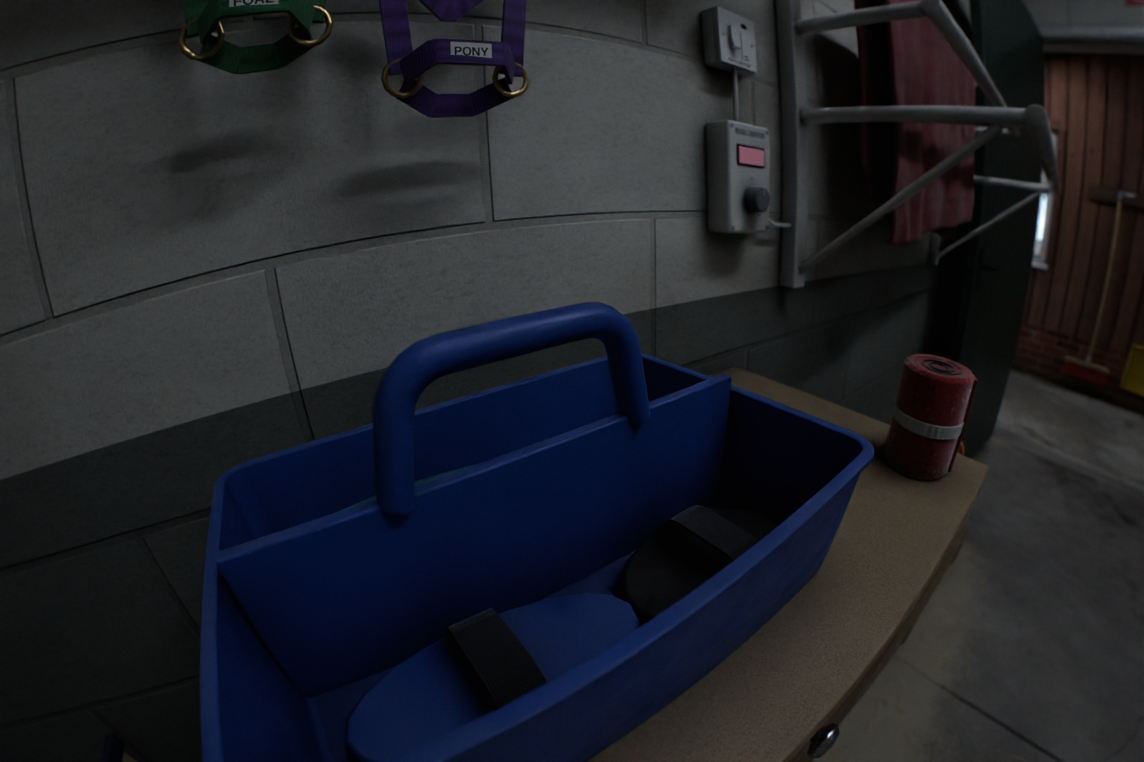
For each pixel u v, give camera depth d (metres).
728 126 0.541
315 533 0.211
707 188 0.606
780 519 0.363
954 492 0.387
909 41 0.557
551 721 0.159
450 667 0.233
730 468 0.402
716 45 0.510
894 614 0.271
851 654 0.250
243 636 0.188
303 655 0.223
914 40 0.562
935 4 0.370
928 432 0.395
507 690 0.196
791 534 0.216
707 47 0.523
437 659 0.238
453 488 0.253
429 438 0.382
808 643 0.266
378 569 0.239
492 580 0.290
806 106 0.631
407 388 0.215
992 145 1.018
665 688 0.217
